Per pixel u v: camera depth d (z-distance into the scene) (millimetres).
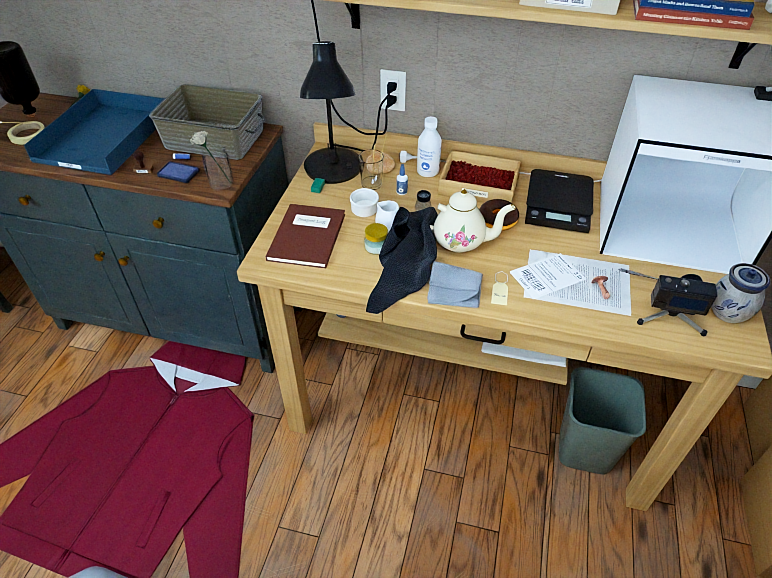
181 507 1814
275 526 1782
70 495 1843
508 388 2122
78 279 2004
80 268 1957
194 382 2139
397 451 1952
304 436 1990
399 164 1751
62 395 2101
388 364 2195
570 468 1911
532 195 1599
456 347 1829
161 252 1797
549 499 1840
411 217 1532
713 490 1860
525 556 1722
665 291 1254
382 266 1453
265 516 1802
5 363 2197
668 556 1722
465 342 1843
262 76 1738
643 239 1515
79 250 1889
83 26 1767
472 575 1686
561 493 1853
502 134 1682
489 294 1389
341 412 2054
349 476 1891
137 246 1805
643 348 1290
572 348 1400
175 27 1696
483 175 1684
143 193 1621
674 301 1265
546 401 2085
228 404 2072
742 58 1390
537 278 1422
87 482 1873
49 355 2223
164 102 1705
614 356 1388
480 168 1702
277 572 1691
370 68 1639
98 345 2256
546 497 1844
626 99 1528
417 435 1992
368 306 1389
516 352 1814
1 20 1822
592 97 1546
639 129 1283
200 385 2120
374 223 1479
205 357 2210
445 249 1496
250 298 1874
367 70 1645
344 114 1761
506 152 1698
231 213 1636
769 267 1774
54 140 1749
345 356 2220
